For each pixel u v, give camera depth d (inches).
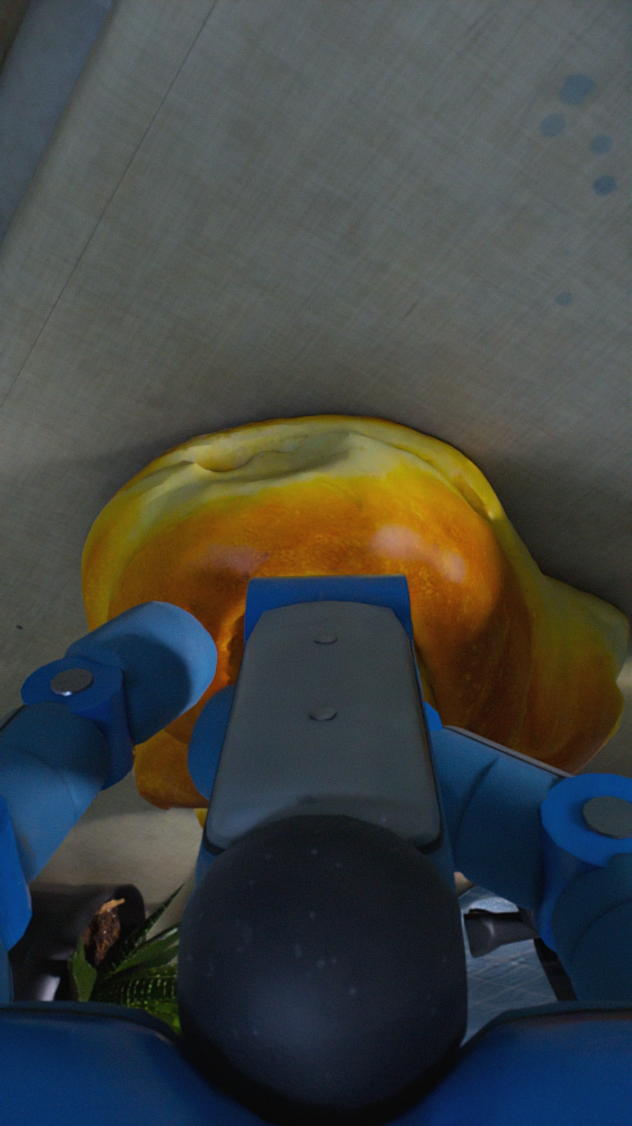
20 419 8.64
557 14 6.10
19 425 8.69
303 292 7.62
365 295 7.63
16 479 9.19
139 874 15.80
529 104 6.51
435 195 7.00
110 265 7.47
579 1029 2.14
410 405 8.45
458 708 8.85
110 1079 2.08
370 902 2.25
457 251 7.33
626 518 9.45
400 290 7.59
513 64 6.32
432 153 6.77
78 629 10.92
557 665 9.07
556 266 7.42
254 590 4.21
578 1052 2.08
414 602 8.00
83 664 6.24
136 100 6.53
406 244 7.30
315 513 7.57
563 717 9.27
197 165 6.86
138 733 6.26
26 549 9.93
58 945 13.28
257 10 6.10
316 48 6.27
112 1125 2.00
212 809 2.78
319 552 7.54
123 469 9.07
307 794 2.64
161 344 8.01
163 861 15.42
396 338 7.93
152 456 8.94
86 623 10.83
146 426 8.67
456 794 5.08
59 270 7.51
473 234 7.23
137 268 7.49
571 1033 2.13
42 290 7.64
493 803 4.97
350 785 2.67
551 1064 2.06
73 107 6.73
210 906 2.34
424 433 8.68
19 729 5.64
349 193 7.00
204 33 6.21
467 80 6.40
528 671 8.75
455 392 8.33
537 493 9.22
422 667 8.73
